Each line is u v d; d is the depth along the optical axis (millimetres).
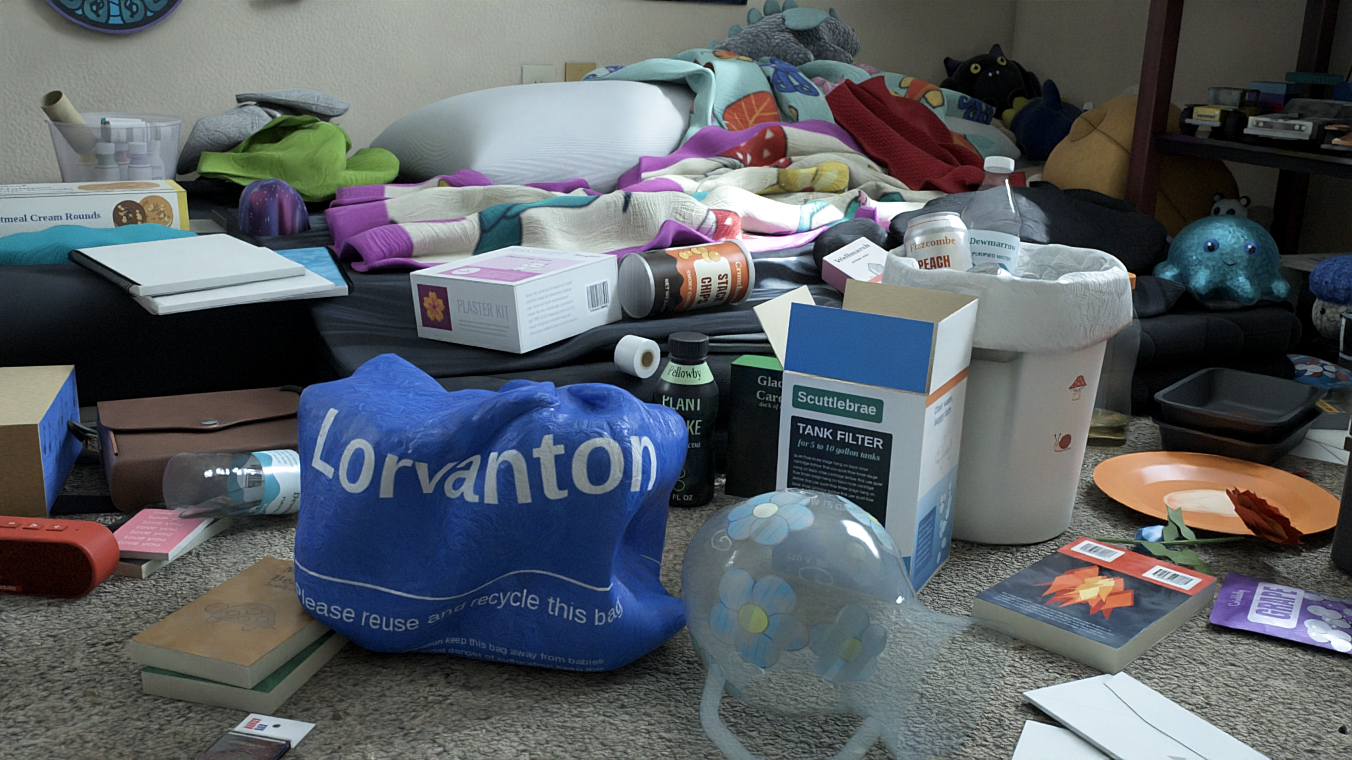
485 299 1469
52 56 2353
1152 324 1787
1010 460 1316
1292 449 1684
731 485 1458
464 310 1498
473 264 1563
